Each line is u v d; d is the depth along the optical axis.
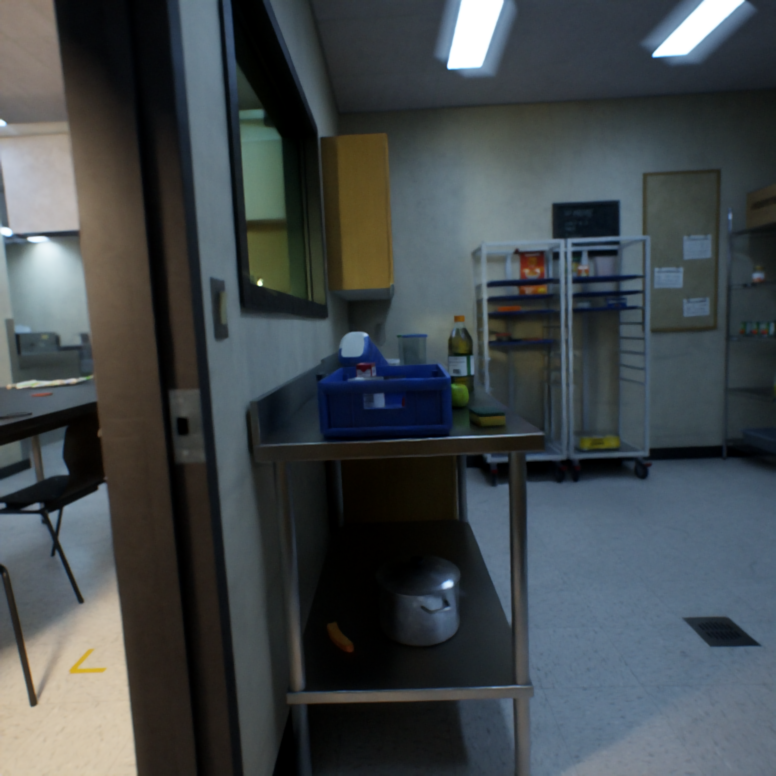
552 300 3.733
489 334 3.824
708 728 1.377
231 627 0.948
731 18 2.706
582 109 3.634
